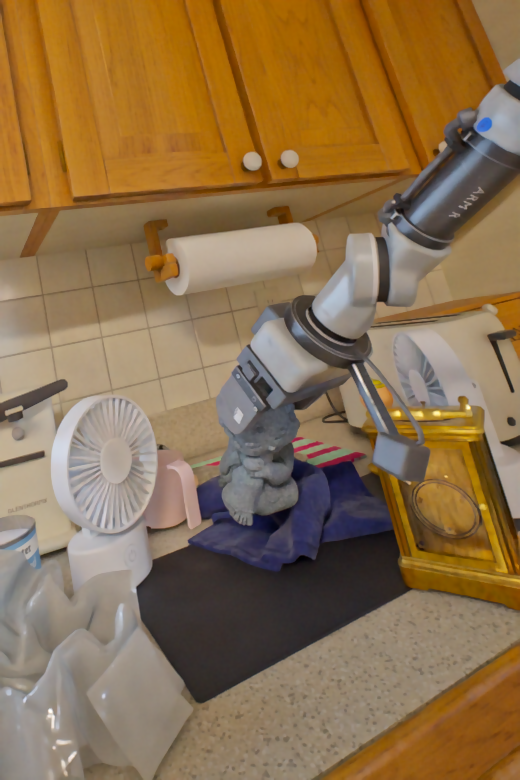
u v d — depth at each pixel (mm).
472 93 972
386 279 300
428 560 380
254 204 852
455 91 955
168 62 734
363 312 321
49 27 679
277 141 759
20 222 665
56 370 865
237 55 785
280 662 337
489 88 1009
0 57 640
